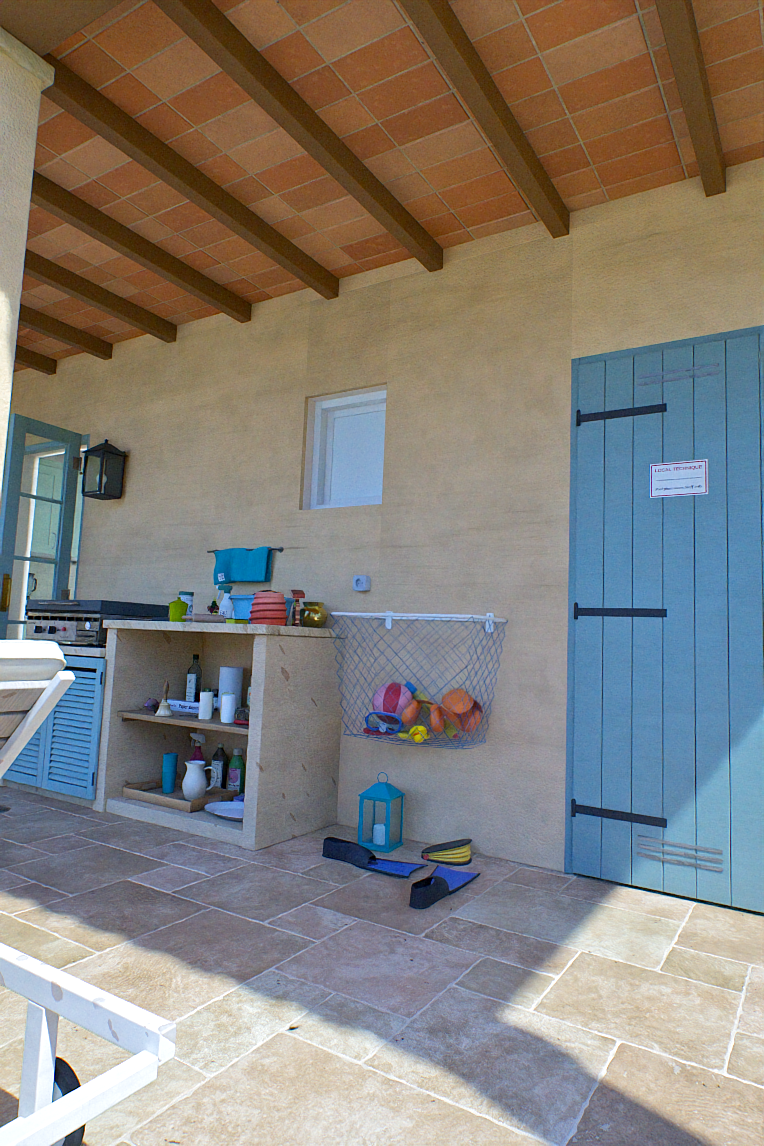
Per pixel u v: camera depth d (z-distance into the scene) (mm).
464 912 2280
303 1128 1245
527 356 3058
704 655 2533
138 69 2349
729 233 2675
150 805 3256
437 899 2367
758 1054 1538
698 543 2585
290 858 2760
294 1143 1208
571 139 2589
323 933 2072
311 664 3165
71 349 4739
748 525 2505
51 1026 1133
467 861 2787
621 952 2028
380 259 3458
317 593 3516
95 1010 1060
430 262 3283
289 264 3354
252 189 2955
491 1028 1597
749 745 2428
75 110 2415
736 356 2588
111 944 1940
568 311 2982
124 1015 1029
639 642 2656
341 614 2981
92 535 4518
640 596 2672
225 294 3810
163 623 3206
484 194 2923
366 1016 1625
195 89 2426
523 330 3082
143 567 4225
